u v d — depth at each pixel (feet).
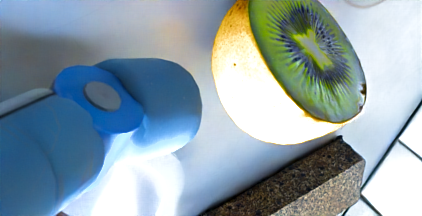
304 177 0.759
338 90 0.462
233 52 0.432
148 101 0.263
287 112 0.415
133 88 0.262
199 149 0.638
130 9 0.451
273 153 0.746
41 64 0.436
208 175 0.686
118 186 0.562
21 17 0.399
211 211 0.741
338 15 0.626
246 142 0.688
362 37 0.687
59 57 0.441
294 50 0.446
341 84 0.471
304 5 0.502
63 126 0.209
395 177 0.958
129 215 0.552
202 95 0.578
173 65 0.303
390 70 0.789
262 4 0.448
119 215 0.568
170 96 0.279
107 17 0.443
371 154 0.950
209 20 0.512
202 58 0.541
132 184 0.546
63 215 0.432
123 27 0.459
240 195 0.753
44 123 0.204
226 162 0.691
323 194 0.766
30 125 0.199
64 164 0.202
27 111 0.206
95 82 0.248
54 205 0.204
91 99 0.236
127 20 0.457
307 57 0.454
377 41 0.714
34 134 0.196
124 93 0.259
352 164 0.765
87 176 0.219
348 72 0.492
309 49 0.462
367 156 0.946
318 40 0.485
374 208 1.002
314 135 0.449
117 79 0.265
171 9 0.477
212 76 0.567
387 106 0.862
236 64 0.429
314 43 0.475
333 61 0.483
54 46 0.432
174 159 0.475
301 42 0.460
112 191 0.568
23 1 0.392
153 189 0.516
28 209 0.182
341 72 0.483
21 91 0.441
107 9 0.438
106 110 0.238
